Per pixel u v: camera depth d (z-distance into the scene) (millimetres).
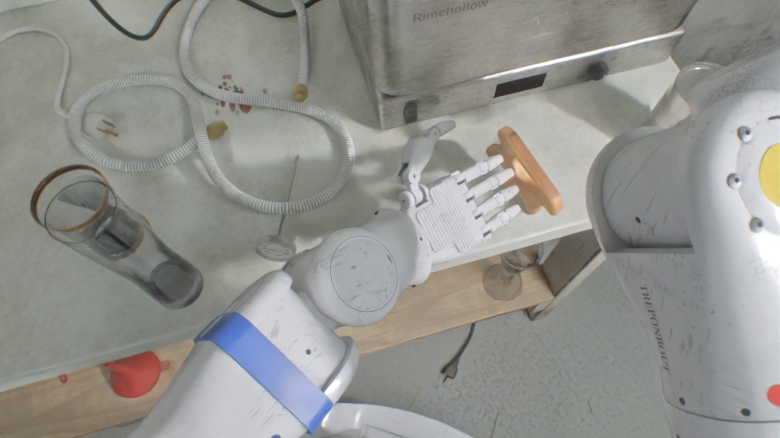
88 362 568
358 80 713
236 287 587
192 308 577
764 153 218
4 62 737
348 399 1340
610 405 1323
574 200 627
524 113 684
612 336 1399
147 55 738
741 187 215
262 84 712
